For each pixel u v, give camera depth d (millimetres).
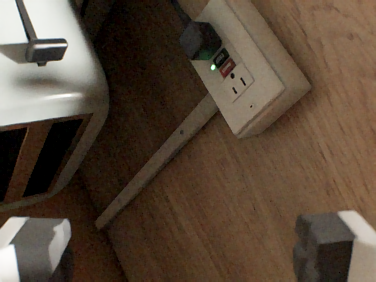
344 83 331
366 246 82
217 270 480
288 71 345
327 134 350
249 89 356
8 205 487
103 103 386
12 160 412
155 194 549
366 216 331
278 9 368
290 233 394
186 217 508
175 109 495
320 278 88
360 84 321
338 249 86
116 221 636
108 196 643
